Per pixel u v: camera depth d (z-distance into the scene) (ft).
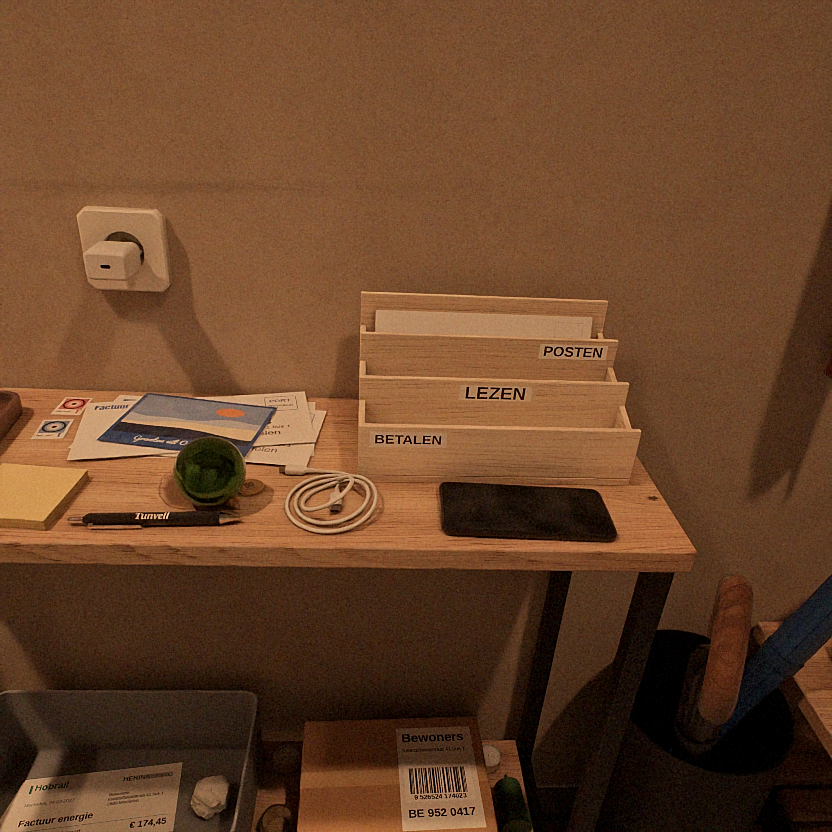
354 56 2.041
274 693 3.343
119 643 3.134
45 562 1.782
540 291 2.422
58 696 3.094
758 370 2.616
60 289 2.335
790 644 2.720
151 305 2.378
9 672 3.188
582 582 3.093
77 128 2.098
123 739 3.255
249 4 1.965
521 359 2.260
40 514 1.796
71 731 3.210
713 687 1.621
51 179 2.165
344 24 2.001
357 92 2.088
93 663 3.187
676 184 2.267
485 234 2.316
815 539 3.038
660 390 2.637
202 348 2.463
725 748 3.224
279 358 2.496
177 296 2.367
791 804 3.194
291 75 2.058
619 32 2.045
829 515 2.976
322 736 3.111
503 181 2.235
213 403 2.419
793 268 2.427
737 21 2.046
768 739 2.927
